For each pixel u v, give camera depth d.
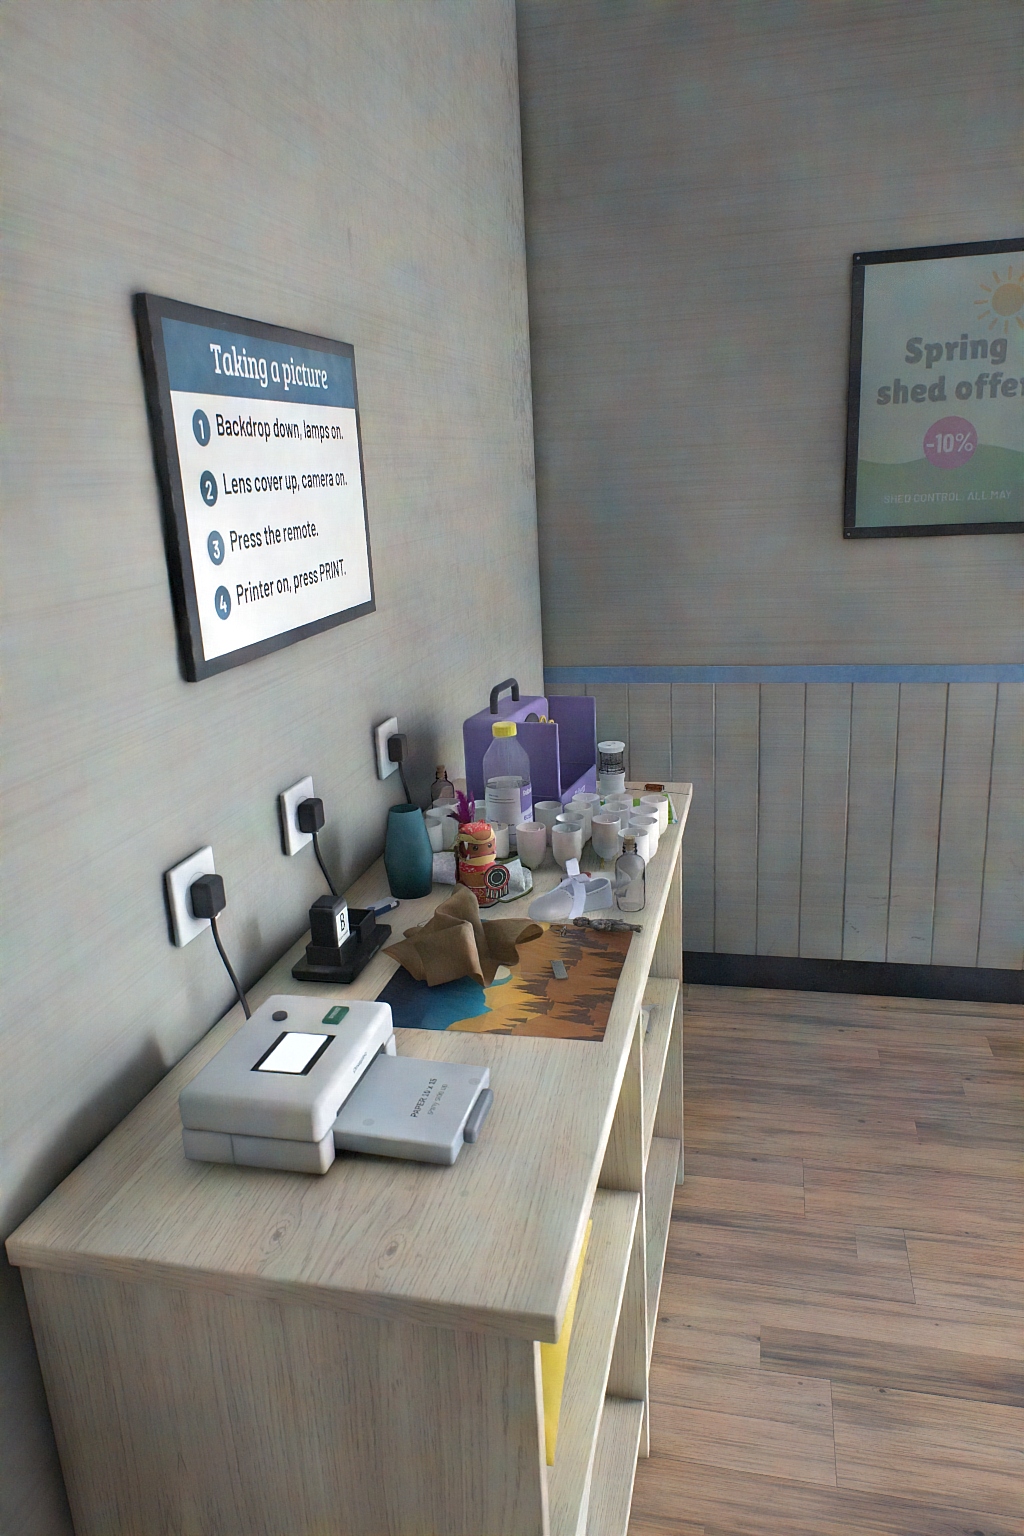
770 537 2.670
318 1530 0.892
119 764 1.020
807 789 2.818
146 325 1.031
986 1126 2.346
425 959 1.260
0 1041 0.868
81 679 0.961
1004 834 2.733
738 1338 1.818
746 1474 1.575
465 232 2.112
